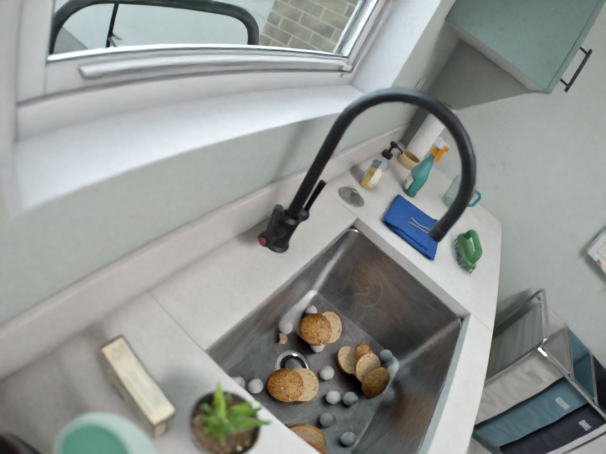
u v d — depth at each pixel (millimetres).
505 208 1346
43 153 274
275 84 619
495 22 723
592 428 956
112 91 340
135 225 384
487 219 1309
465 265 917
